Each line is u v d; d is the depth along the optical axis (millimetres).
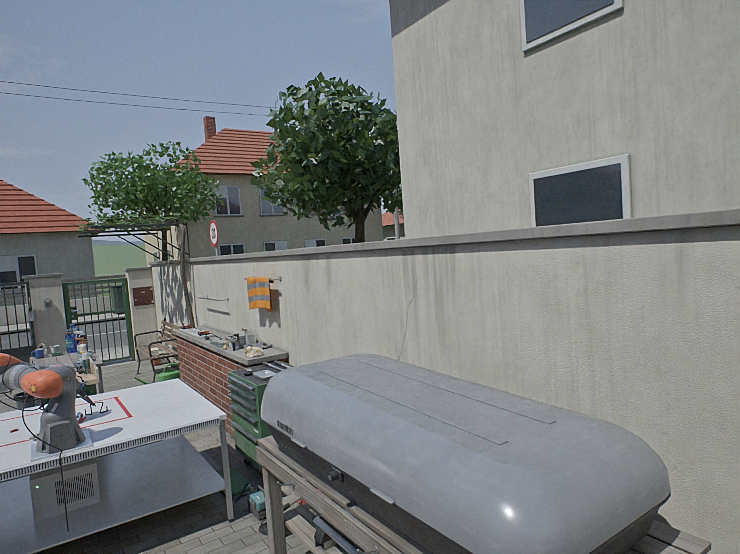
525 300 2210
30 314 7827
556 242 2053
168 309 8142
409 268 2866
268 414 2358
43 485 2974
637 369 1824
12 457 2694
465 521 1296
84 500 3095
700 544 1505
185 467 3578
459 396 1945
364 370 2389
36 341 7974
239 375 3882
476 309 2461
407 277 2889
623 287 1838
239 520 3233
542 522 1211
